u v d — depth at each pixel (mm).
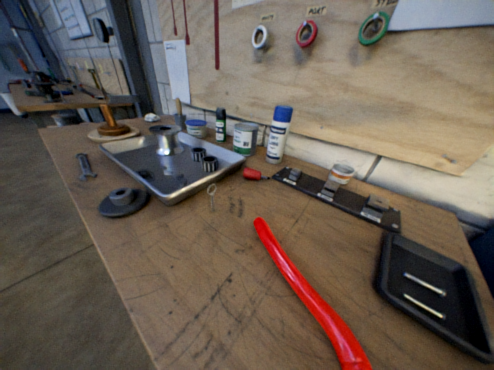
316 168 615
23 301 927
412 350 203
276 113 530
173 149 612
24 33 3709
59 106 1208
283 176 522
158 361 180
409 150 454
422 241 353
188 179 484
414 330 221
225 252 297
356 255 312
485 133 363
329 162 626
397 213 407
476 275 295
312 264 290
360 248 326
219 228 342
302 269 281
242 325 212
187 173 512
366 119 486
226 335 203
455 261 291
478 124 364
